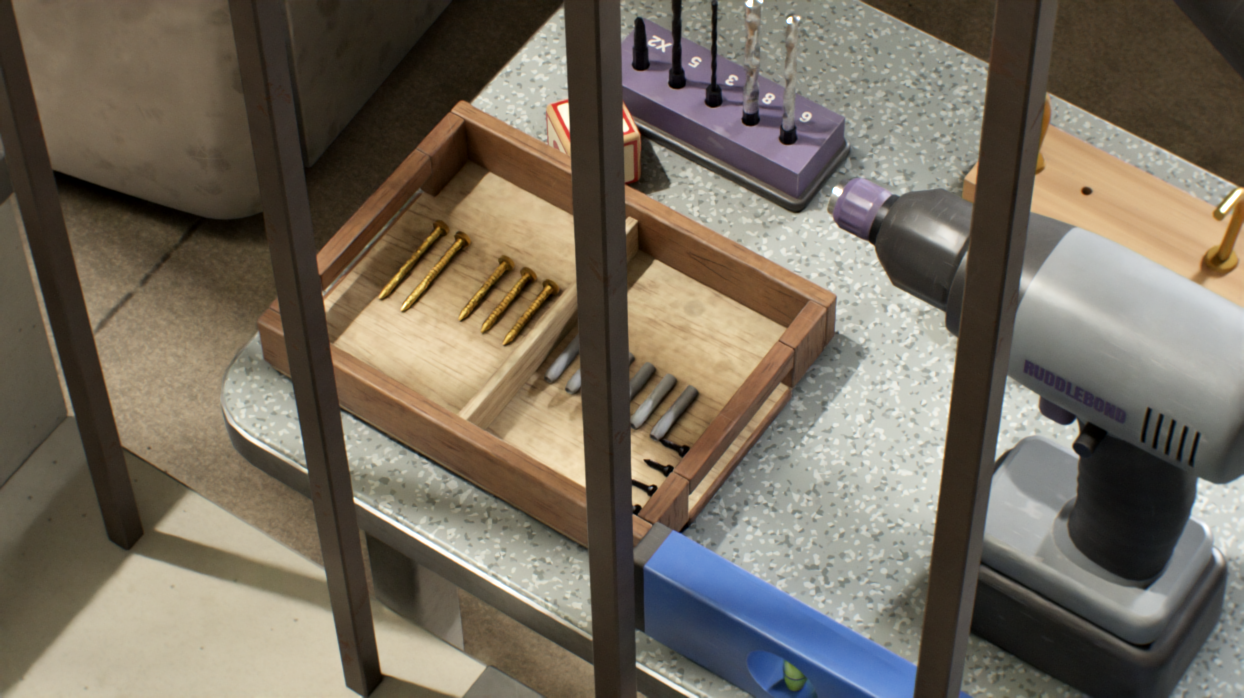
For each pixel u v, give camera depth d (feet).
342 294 4.526
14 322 4.302
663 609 4.107
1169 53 8.107
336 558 3.971
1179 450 3.647
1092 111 7.992
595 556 3.531
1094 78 8.059
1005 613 4.088
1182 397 3.585
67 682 4.274
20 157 3.705
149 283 7.725
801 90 4.766
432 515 4.317
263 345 4.420
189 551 4.400
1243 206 4.410
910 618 4.198
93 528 4.427
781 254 4.576
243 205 7.638
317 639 4.309
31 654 4.302
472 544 4.287
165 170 7.577
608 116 2.911
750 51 4.491
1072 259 3.672
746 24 4.456
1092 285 3.646
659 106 4.657
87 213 7.865
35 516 4.441
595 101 2.883
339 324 4.494
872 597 4.220
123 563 4.390
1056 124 4.715
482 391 4.328
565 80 4.788
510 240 4.578
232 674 4.278
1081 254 3.676
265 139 3.310
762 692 4.105
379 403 4.327
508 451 4.235
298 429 4.409
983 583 4.075
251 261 7.759
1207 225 4.525
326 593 4.354
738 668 4.098
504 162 4.611
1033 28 2.438
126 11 7.125
